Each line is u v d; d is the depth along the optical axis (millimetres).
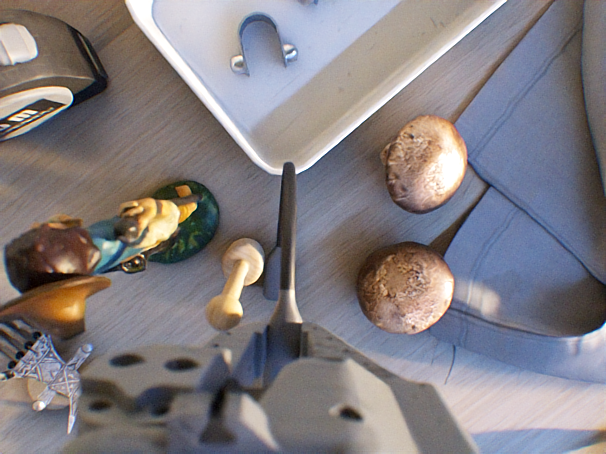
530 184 266
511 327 253
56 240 134
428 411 89
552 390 287
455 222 273
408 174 233
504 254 273
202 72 255
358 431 69
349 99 260
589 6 247
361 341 279
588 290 277
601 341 255
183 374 82
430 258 245
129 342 274
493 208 270
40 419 278
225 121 232
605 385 288
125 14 253
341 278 274
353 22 255
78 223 170
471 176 270
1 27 192
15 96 201
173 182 265
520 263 274
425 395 94
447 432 82
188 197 231
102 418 74
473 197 272
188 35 253
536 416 289
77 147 260
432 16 256
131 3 225
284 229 161
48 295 126
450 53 262
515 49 260
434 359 282
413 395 94
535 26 259
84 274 141
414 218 272
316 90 259
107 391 80
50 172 262
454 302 261
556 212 268
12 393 275
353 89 259
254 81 257
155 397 79
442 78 263
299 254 272
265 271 260
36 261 129
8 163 260
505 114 263
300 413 72
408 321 244
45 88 210
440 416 87
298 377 83
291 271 156
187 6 251
